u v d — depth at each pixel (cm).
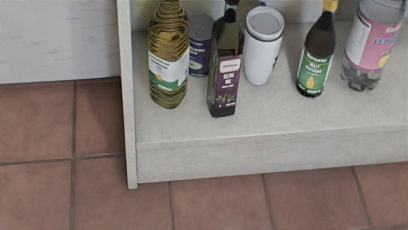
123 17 96.6
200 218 126.8
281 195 131.6
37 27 136.5
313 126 125.7
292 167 134.8
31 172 131.5
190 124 124.1
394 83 134.9
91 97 145.9
